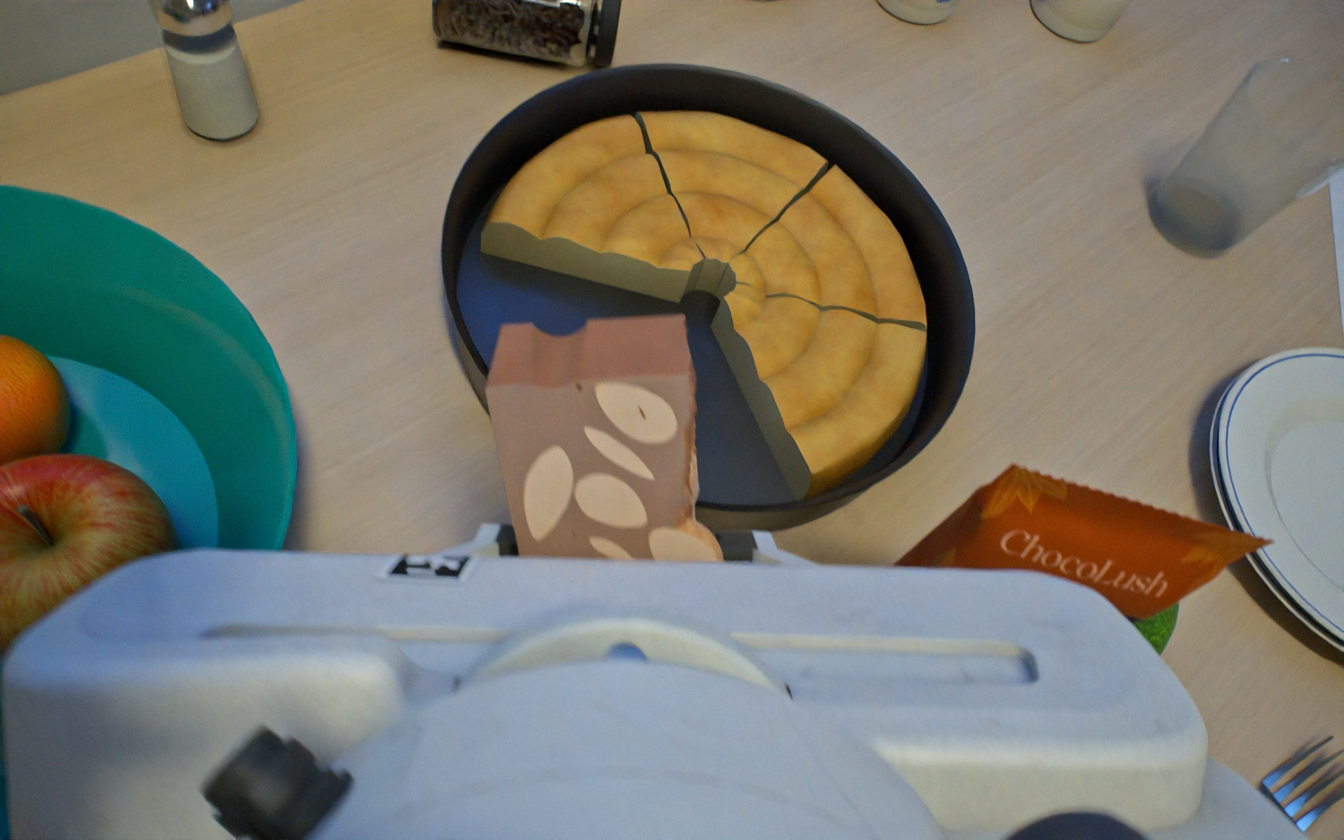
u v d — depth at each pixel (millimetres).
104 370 426
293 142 510
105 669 135
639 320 231
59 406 385
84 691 134
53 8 509
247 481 385
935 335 518
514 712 96
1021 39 674
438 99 543
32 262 400
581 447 212
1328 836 443
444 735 96
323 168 506
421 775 90
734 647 148
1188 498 516
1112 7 658
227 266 467
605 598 186
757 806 83
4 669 142
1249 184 648
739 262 492
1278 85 706
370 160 514
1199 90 686
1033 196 602
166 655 138
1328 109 703
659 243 488
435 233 501
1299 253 626
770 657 170
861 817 89
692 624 148
